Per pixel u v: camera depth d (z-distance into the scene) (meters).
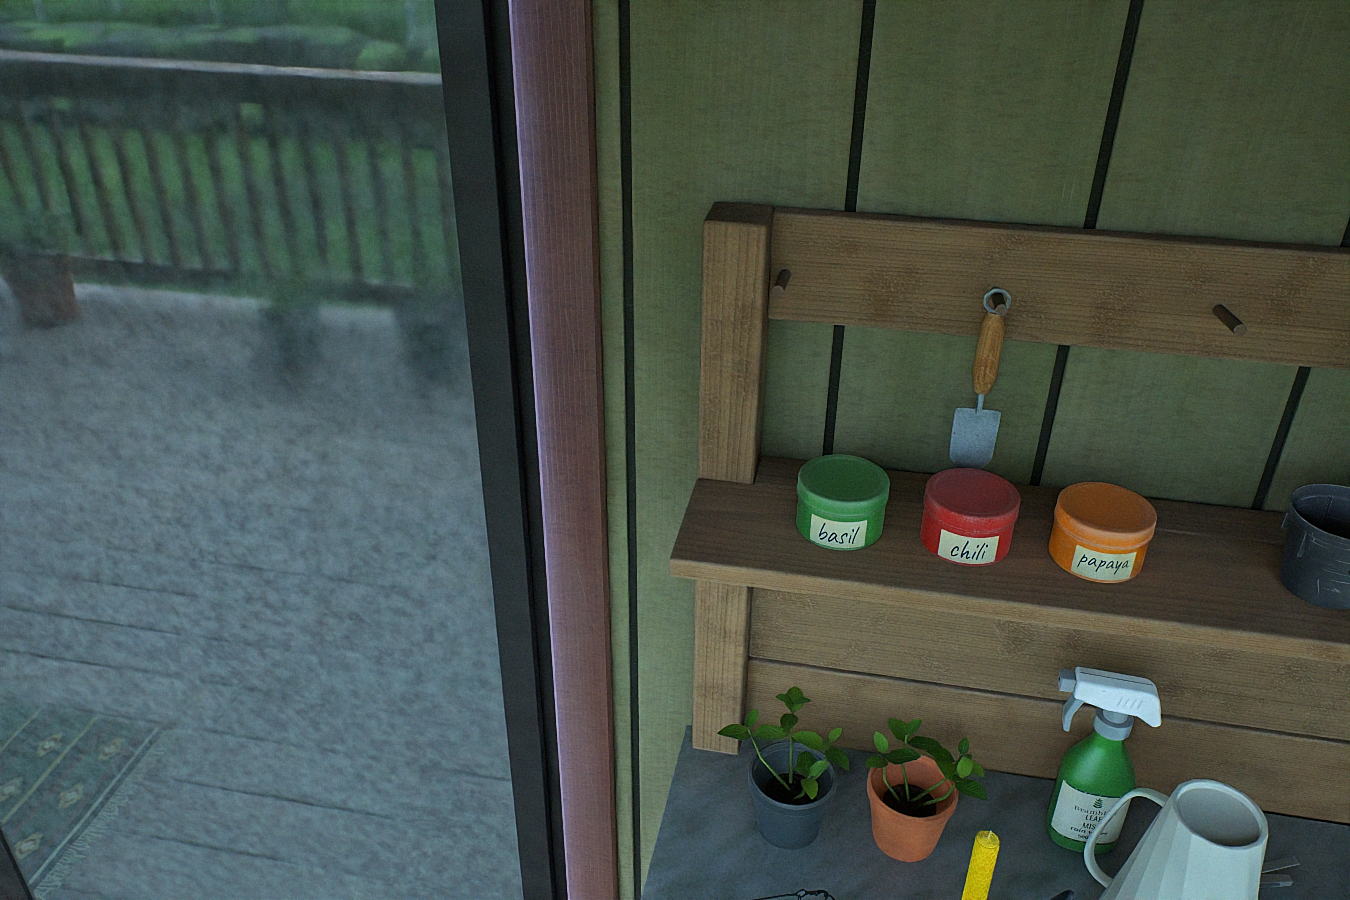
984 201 0.925
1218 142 0.866
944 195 0.929
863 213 0.940
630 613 1.244
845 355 1.022
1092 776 1.071
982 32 0.859
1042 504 1.016
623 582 1.215
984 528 0.910
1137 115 0.867
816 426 1.067
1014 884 1.090
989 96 0.882
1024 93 0.876
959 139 0.903
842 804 1.174
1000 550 0.932
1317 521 0.922
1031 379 0.998
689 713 1.297
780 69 0.903
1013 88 0.875
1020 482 1.054
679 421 1.095
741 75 0.912
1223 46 0.831
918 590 0.906
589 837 1.424
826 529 0.943
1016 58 0.864
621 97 0.947
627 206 0.997
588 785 1.373
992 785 1.198
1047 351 0.981
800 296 0.974
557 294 1.032
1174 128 0.867
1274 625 0.871
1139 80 0.854
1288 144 0.856
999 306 0.877
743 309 0.955
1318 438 0.973
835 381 1.045
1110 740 1.059
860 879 1.093
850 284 0.959
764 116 0.925
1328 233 0.884
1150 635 0.882
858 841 1.133
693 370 1.062
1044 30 0.849
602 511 1.153
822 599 1.142
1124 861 1.114
